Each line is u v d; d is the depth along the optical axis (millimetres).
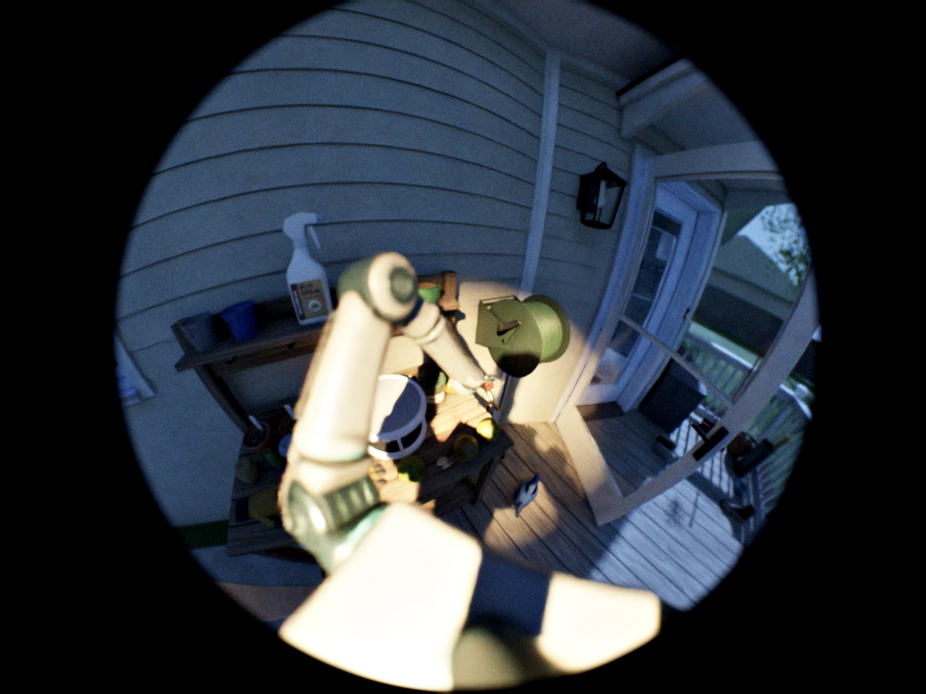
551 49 373
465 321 889
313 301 395
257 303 371
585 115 554
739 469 741
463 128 474
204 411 359
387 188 476
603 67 387
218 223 251
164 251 168
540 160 675
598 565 609
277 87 166
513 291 974
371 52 218
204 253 254
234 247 305
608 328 1062
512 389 1395
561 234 869
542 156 669
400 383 624
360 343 198
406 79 309
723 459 943
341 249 488
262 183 280
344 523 129
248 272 353
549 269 963
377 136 378
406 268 243
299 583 409
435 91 368
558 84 475
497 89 432
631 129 504
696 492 801
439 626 53
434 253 657
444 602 68
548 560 692
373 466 480
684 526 624
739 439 888
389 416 505
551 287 1015
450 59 311
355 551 93
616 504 744
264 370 478
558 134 619
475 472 1216
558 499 1028
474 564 94
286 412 526
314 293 389
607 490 847
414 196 529
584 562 644
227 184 224
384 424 480
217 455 416
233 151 193
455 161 532
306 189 359
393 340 728
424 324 309
